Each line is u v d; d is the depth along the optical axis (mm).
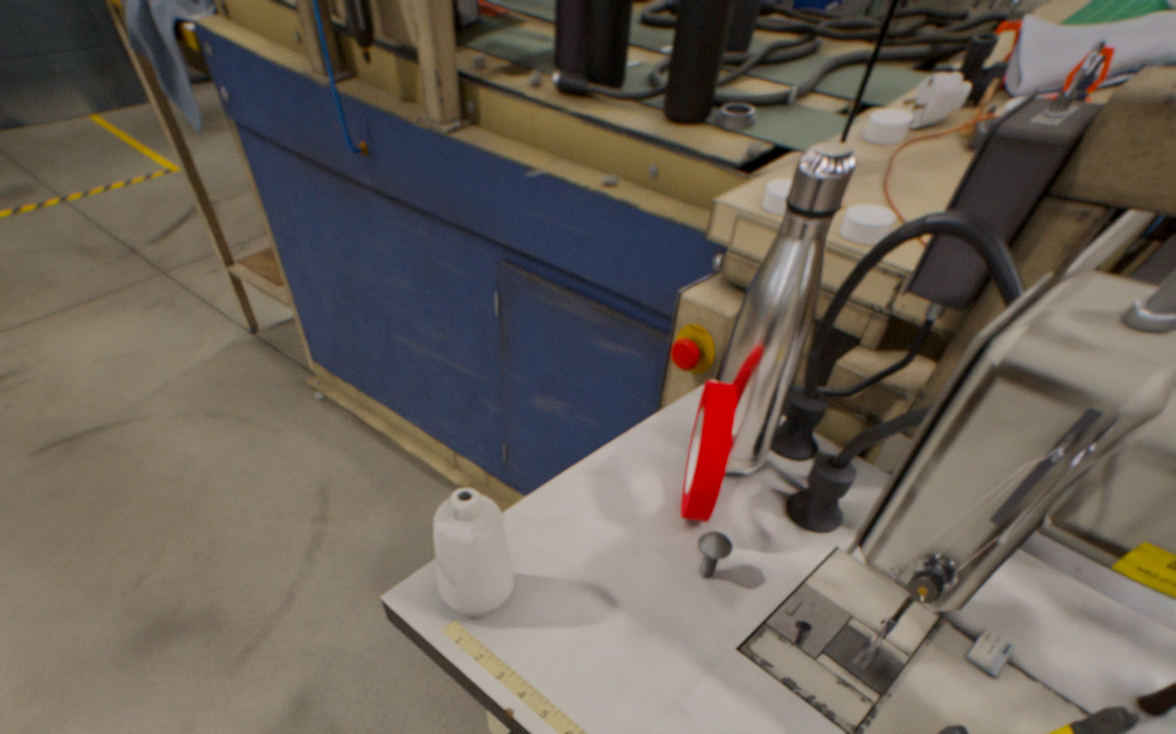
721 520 572
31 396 2119
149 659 1516
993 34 704
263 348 2241
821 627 506
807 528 565
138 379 2160
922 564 357
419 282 1335
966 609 521
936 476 324
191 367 2190
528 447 1438
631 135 860
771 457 620
